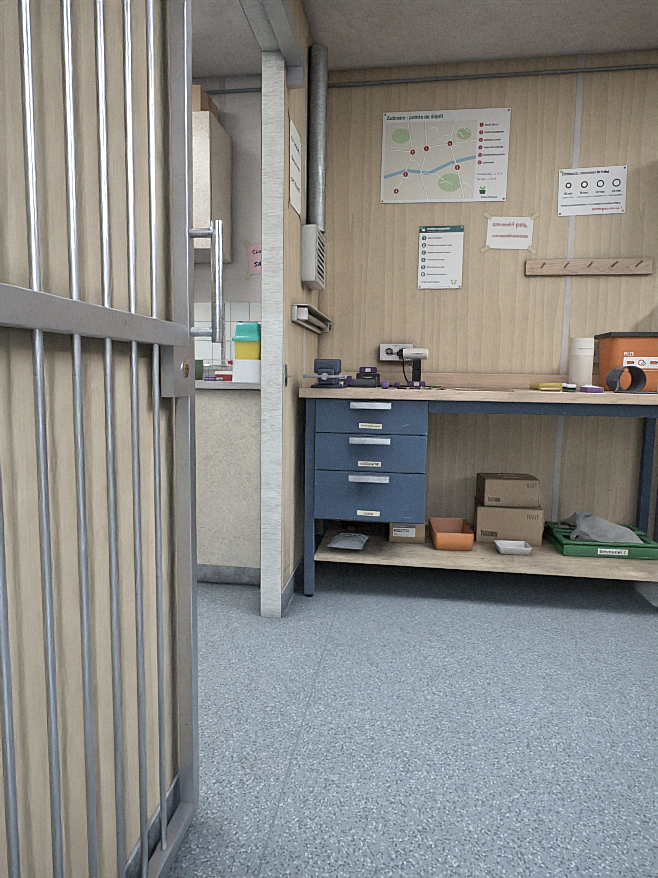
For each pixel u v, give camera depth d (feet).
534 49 8.111
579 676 5.686
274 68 6.290
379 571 8.650
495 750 4.540
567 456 8.839
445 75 8.524
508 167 8.529
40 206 2.197
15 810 1.985
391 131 8.710
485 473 8.686
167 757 3.587
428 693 5.342
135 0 2.893
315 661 5.907
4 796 1.970
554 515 8.953
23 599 2.166
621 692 5.407
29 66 1.947
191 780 3.669
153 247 2.950
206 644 6.242
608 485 8.795
